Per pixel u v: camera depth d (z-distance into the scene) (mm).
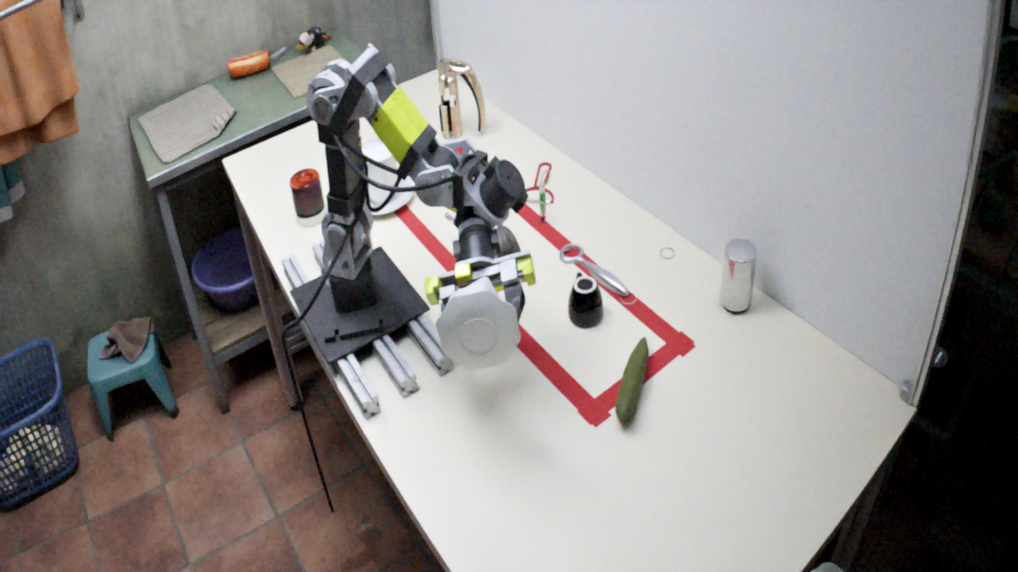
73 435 1825
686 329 1182
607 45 1456
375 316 1200
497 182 1041
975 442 1532
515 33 1743
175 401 2069
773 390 1042
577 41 1539
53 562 1479
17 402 1814
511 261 1027
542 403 1082
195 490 1781
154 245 2200
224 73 2243
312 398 2100
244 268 2291
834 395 1009
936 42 830
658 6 1300
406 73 2719
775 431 975
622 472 958
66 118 1713
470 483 964
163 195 1763
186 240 2280
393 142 1062
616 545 859
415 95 2000
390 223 1509
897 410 954
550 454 998
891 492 1583
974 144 792
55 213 1928
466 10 1923
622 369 1125
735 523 858
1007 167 1185
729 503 887
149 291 2219
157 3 2030
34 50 1586
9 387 1886
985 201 1149
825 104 1026
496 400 1094
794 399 1019
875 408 968
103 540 1584
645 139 1425
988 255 1060
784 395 1029
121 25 1964
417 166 1068
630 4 1365
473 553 867
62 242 1962
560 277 1328
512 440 1025
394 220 1517
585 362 1146
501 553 865
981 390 1750
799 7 1027
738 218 1249
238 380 2161
